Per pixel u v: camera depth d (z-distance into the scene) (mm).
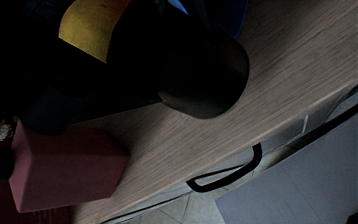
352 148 288
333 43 160
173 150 230
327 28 164
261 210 346
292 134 637
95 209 289
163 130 243
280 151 969
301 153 328
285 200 328
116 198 268
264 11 199
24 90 56
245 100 195
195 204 1162
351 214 271
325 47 163
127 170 264
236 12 214
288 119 172
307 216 305
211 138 208
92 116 86
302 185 318
